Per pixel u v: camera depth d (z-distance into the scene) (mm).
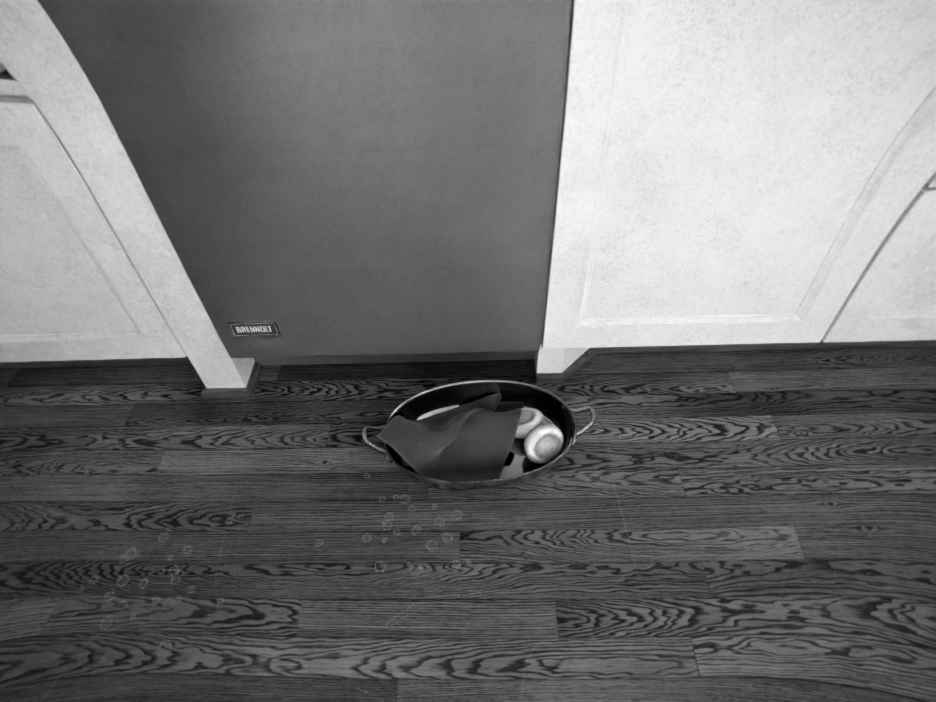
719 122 734
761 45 661
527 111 717
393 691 785
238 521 977
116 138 755
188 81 693
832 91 701
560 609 849
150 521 985
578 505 962
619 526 933
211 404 1159
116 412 1159
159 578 913
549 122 728
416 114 723
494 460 1012
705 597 847
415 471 1022
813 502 939
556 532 932
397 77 688
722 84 696
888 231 845
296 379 1193
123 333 1055
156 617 870
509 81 690
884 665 779
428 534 942
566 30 644
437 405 1105
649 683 773
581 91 701
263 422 1120
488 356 1183
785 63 676
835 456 995
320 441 1081
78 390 1207
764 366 1146
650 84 700
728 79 692
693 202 826
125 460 1076
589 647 810
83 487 1039
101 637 854
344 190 808
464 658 810
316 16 636
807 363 1144
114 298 991
